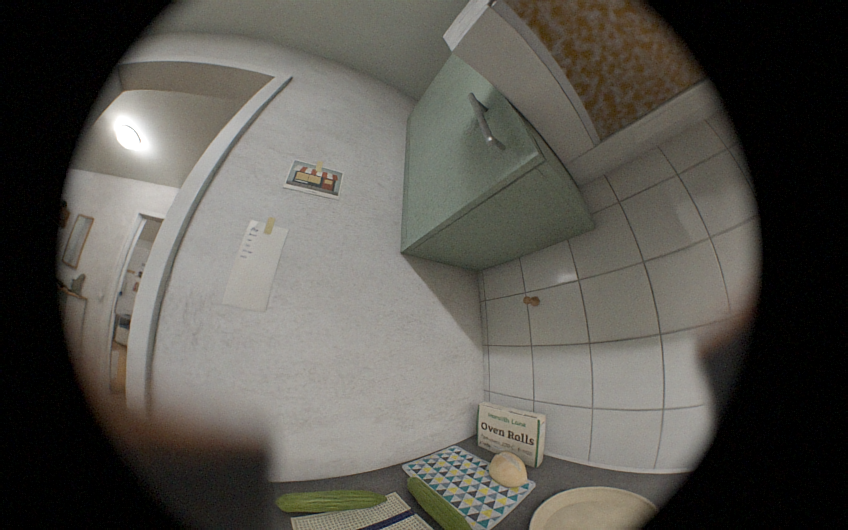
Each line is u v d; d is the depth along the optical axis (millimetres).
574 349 343
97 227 636
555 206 297
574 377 323
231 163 348
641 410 179
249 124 391
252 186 367
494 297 585
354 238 469
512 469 240
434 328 509
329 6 428
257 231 351
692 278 157
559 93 203
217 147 318
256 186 372
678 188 181
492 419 396
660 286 213
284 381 298
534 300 450
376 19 511
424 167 496
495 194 287
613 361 263
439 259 563
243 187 355
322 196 455
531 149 213
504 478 234
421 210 462
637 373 213
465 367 522
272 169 403
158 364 177
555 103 220
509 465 250
